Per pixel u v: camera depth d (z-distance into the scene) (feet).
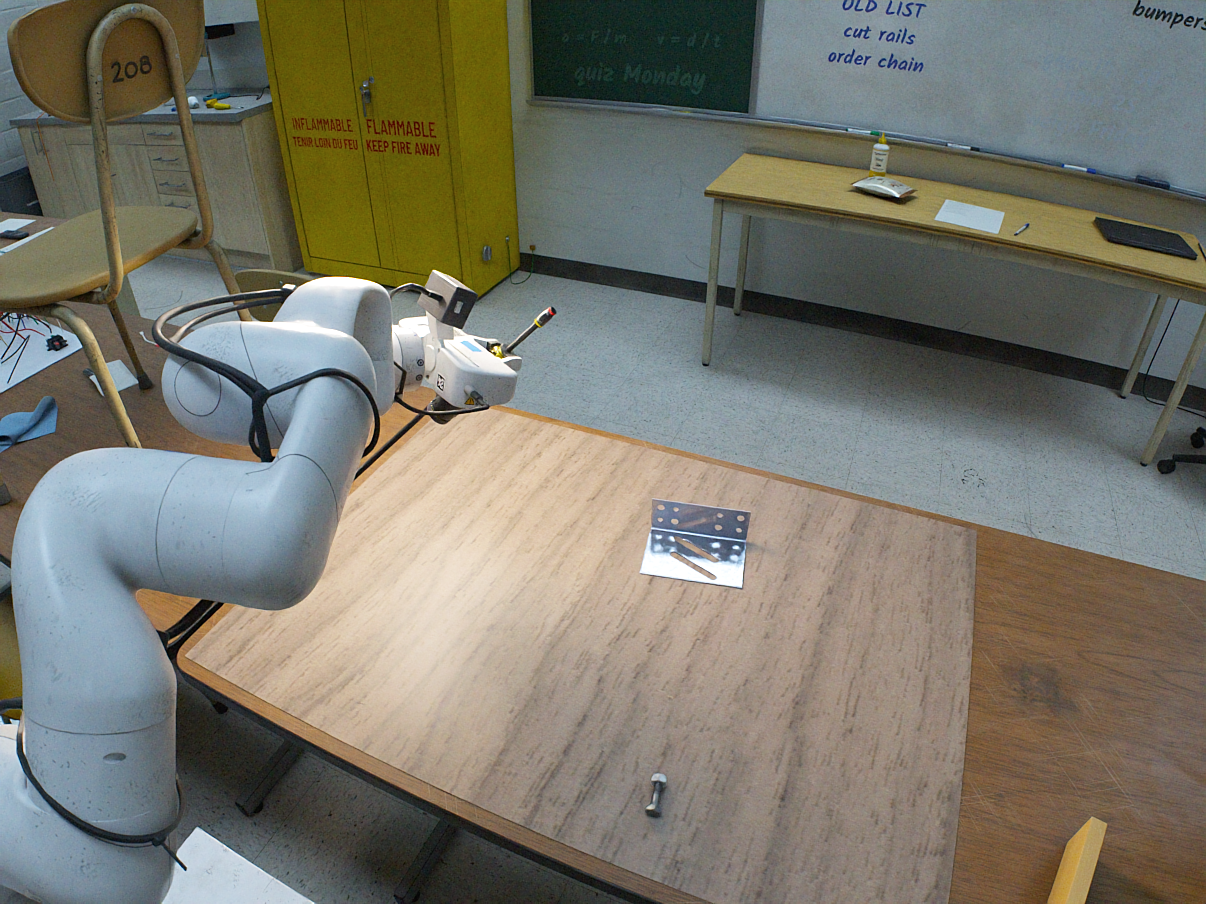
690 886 2.278
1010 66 7.929
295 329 1.529
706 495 3.936
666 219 10.978
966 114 8.455
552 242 11.997
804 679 2.966
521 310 11.257
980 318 9.826
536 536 3.680
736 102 9.560
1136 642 3.031
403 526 3.735
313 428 1.366
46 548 1.105
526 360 9.995
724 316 11.085
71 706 1.043
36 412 4.498
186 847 2.223
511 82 10.709
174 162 11.845
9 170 14.281
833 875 2.288
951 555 3.538
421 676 2.982
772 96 9.327
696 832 2.438
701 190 10.505
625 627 3.206
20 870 1.023
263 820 4.737
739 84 9.409
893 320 10.380
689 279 11.377
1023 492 7.671
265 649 3.070
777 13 8.709
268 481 1.268
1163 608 3.186
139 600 3.273
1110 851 2.255
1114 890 2.135
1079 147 8.072
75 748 1.044
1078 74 7.634
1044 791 2.483
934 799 2.496
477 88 9.961
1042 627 3.141
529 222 11.959
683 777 2.616
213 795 4.861
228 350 1.465
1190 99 7.194
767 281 10.871
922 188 8.711
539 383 9.508
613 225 11.387
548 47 10.137
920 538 3.644
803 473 7.979
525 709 2.860
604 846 2.399
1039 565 3.465
